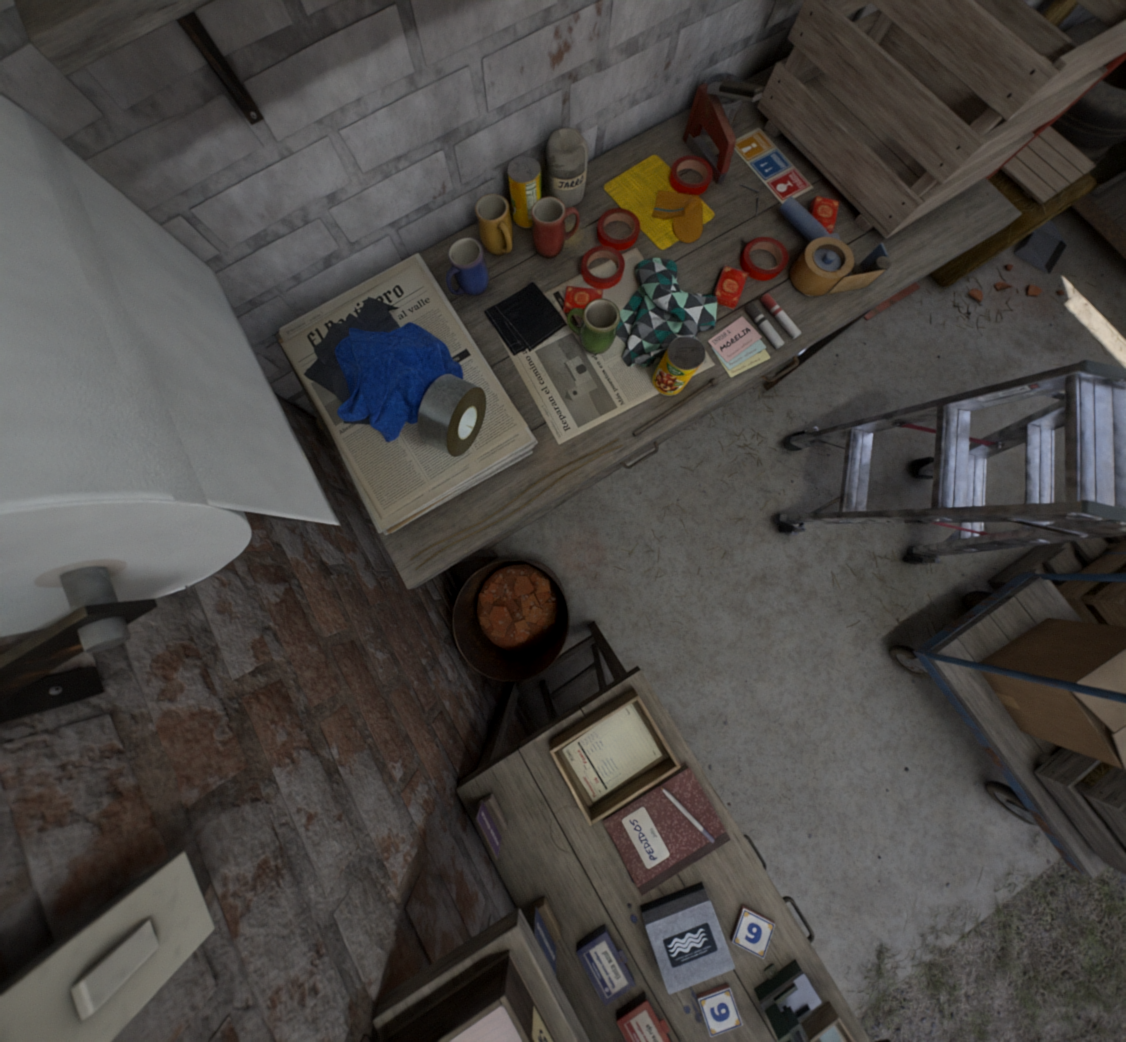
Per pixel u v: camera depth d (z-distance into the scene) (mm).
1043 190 1310
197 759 345
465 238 696
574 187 750
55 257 240
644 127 836
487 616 1269
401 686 727
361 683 622
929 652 1183
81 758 275
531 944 363
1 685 220
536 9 551
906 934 1265
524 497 699
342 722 536
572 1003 627
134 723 318
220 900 303
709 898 647
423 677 825
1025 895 1272
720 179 794
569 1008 359
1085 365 798
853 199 757
